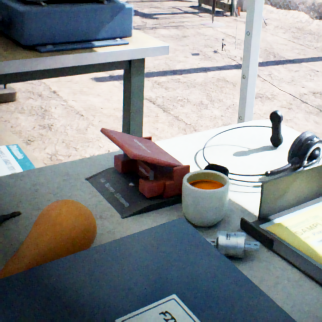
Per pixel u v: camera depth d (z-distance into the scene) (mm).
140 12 5875
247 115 1339
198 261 568
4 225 702
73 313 484
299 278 650
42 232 606
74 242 614
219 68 4149
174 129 2990
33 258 589
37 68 1189
